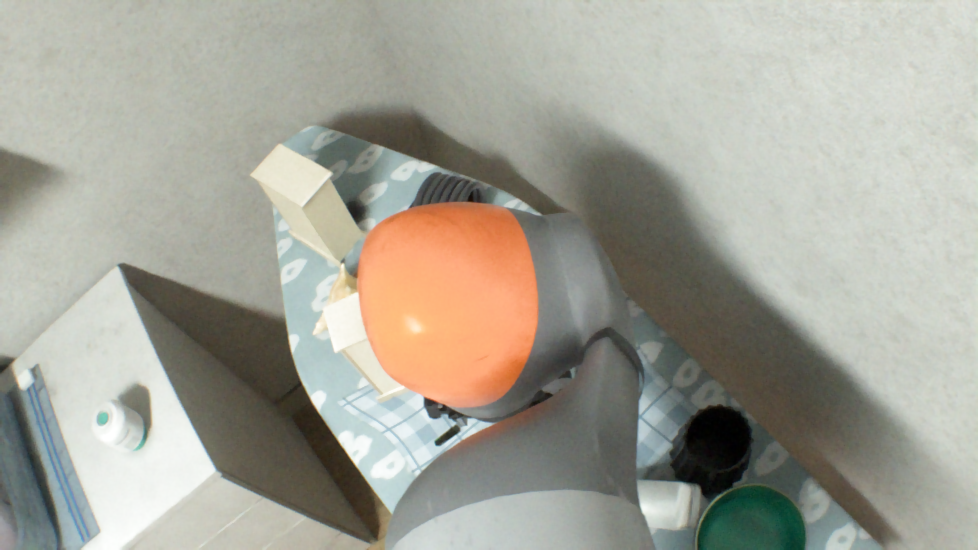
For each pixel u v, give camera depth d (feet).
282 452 4.609
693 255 2.542
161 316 3.987
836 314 1.961
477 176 4.236
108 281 3.518
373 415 2.744
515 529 0.936
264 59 3.447
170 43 2.981
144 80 3.012
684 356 2.701
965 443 1.714
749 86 1.652
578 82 2.400
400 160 3.344
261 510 3.536
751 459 2.470
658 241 2.720
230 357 4.889
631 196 2.661
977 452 1.680
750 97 1.678
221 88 3.381
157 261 3.834
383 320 1.301
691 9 1.633
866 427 2.194
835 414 2.340
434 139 4.497
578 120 2.605
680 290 2.844
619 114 2.315
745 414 2.558
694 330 2.987
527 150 3.257
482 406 1.517
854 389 2.122
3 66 2.380
